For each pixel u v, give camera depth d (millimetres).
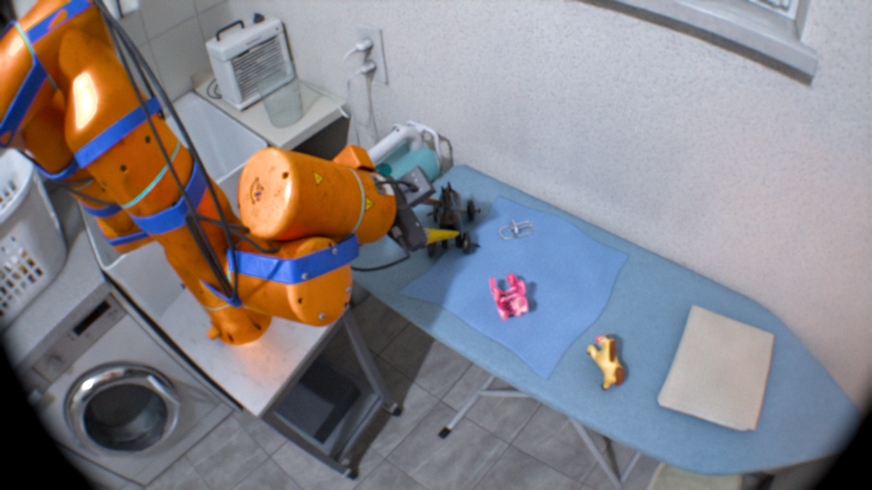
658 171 735
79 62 293
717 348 609
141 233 566
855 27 365
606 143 779
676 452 500
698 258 768
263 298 440
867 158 431
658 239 814
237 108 1209
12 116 238
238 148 1271
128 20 1061
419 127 986
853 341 555
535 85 812
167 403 1005
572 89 764
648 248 843
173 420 1030
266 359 790
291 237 448
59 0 258
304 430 1045
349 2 1005
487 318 727
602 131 771
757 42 465
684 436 518
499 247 845
